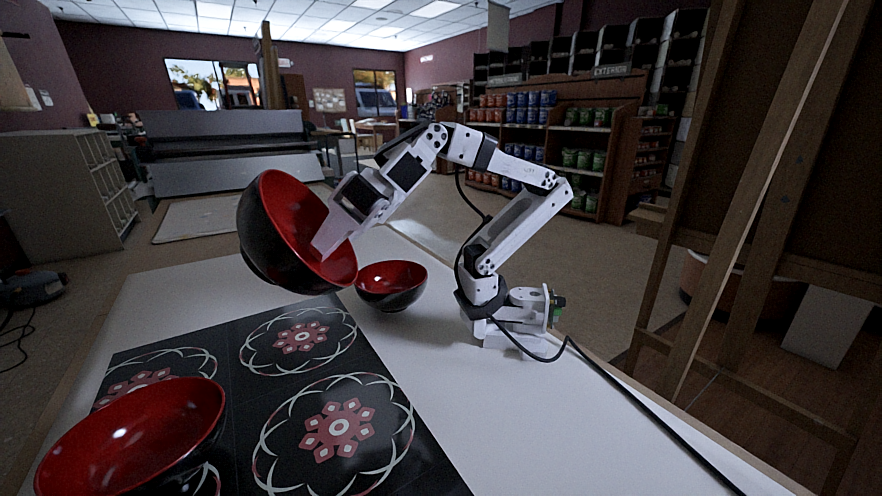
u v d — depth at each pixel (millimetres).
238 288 592
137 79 8151
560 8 6292
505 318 424
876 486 1100
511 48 6644
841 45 530
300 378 391
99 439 283
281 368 406
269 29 3937
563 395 367
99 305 2154
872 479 1121
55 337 1850
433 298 557
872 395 678
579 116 3807
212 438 270
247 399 363
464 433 324
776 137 509
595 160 3481
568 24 6127
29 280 2116
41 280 2147
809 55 477
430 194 4928
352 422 335
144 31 7956
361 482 281
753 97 663
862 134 569
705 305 593
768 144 517
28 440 320
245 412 347
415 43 9984
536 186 372
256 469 292
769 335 1833
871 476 1130
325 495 272
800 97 487
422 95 6987
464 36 8672
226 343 451
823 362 1615
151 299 559
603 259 2769
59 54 4448
